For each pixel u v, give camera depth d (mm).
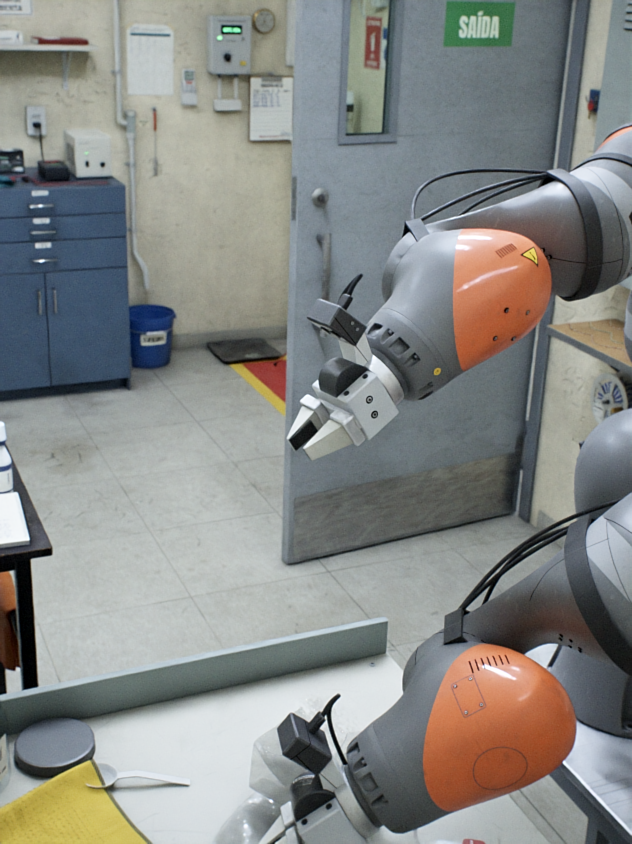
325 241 3208
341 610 3377
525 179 1270
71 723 1330
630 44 2976
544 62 3427
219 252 5536
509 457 3911
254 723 1365
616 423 1563
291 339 3345
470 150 3406
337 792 1048
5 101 4912
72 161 4829
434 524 3849
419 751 1018
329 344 3399
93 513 3916
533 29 3369
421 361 1136
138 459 4353
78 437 4534
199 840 1182
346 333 1111
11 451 4384
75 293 4790
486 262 1148
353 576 3568
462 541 3813
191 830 1195
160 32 5064
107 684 1358
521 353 3778
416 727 1027
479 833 1205
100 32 4966
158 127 5208
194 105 5238
